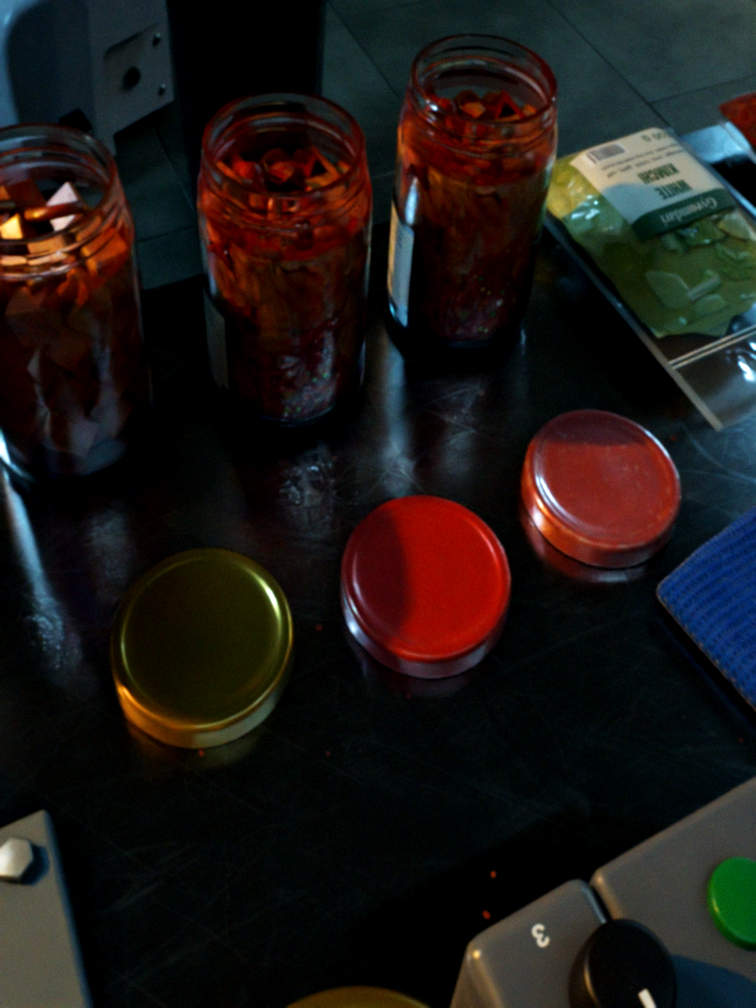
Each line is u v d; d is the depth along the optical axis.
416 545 0.466
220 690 0.414
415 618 0.441
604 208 0.587
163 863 0.383
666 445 0.531
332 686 0.433
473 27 2.621
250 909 0.375
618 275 0.571
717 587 0.464
